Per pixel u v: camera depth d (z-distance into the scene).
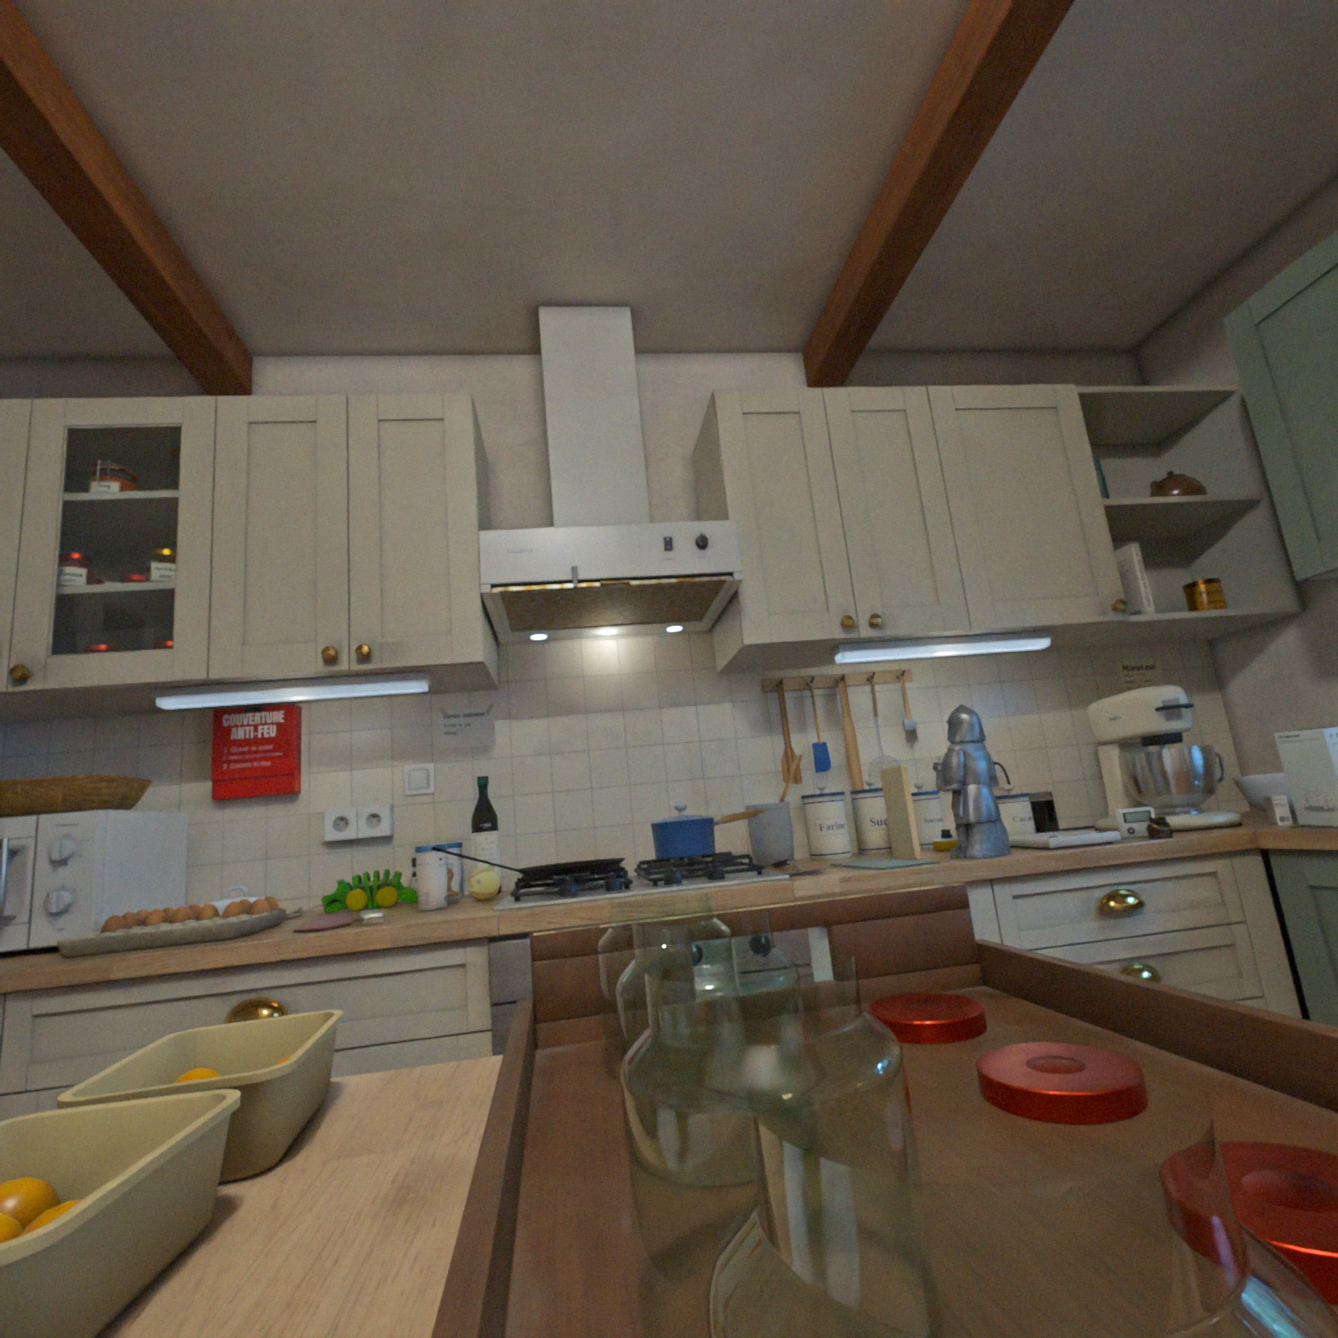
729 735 2.105
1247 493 2.175
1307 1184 0.219
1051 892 1.514
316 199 1.673
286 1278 0.260
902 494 1.953
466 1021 1.323
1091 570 1.975
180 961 1.270
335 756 1.961
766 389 1.961
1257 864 1.575
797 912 0.520
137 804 1.878
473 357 2.260
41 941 1.419
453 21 1.338
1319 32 1.514
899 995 0.479
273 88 1.424
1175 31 1.483
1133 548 2.143
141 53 1.341
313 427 1.793
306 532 1.736
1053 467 2.029
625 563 1.690
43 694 1.624
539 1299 0.221
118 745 1.902
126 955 1.264
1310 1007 1.492
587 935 0.497
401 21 1.330
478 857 1.833
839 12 1.386
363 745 1.976
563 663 2.090
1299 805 1.518
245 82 1.408
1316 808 1.479
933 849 1.916
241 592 1.680
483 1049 1.316
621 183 1.709
